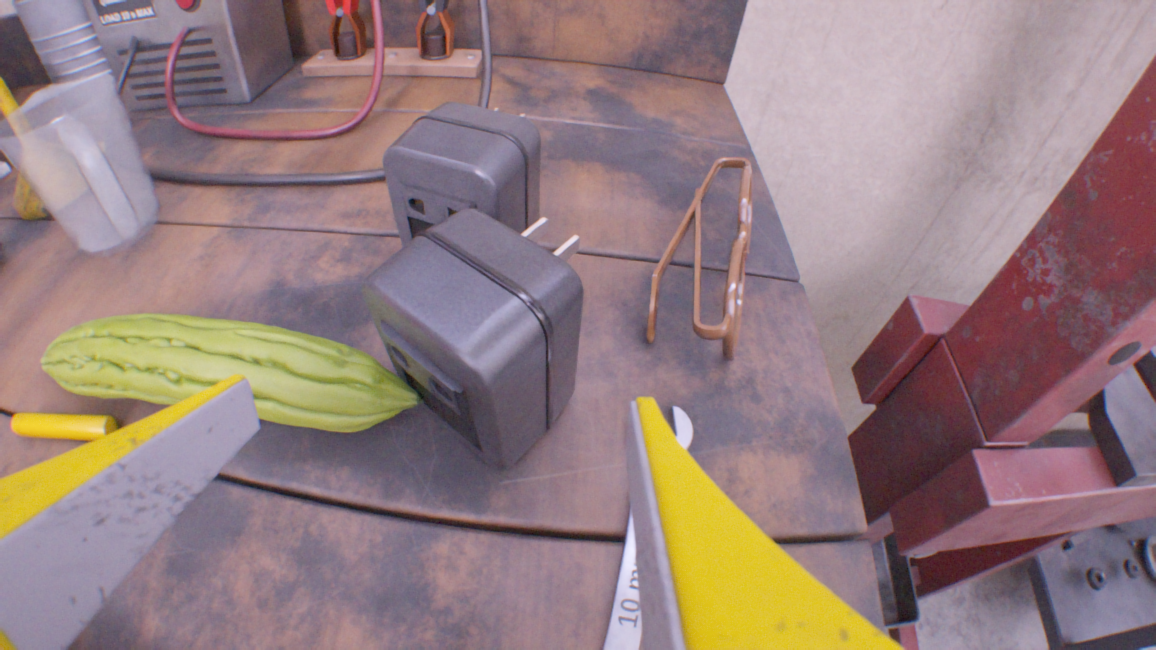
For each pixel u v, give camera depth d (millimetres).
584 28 384
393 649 124
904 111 447
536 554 151
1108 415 254
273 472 154
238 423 89
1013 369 239
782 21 395
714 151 328
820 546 160
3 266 192
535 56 405
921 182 512
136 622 109
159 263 209
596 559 152
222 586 125
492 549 150
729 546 52
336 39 351
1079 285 194
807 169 519
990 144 457
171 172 250
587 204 270
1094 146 180
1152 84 142
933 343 321
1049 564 719
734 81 449
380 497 155
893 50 398
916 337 323
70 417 138
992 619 866
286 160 276
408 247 134
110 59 276
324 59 359
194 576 124
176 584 121
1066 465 247
